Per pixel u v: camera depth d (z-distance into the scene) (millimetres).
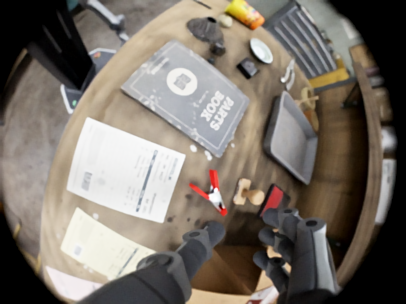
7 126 466
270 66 372
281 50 415
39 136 679
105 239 206
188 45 270
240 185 299
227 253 261
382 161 112
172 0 1078
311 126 389
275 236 82
